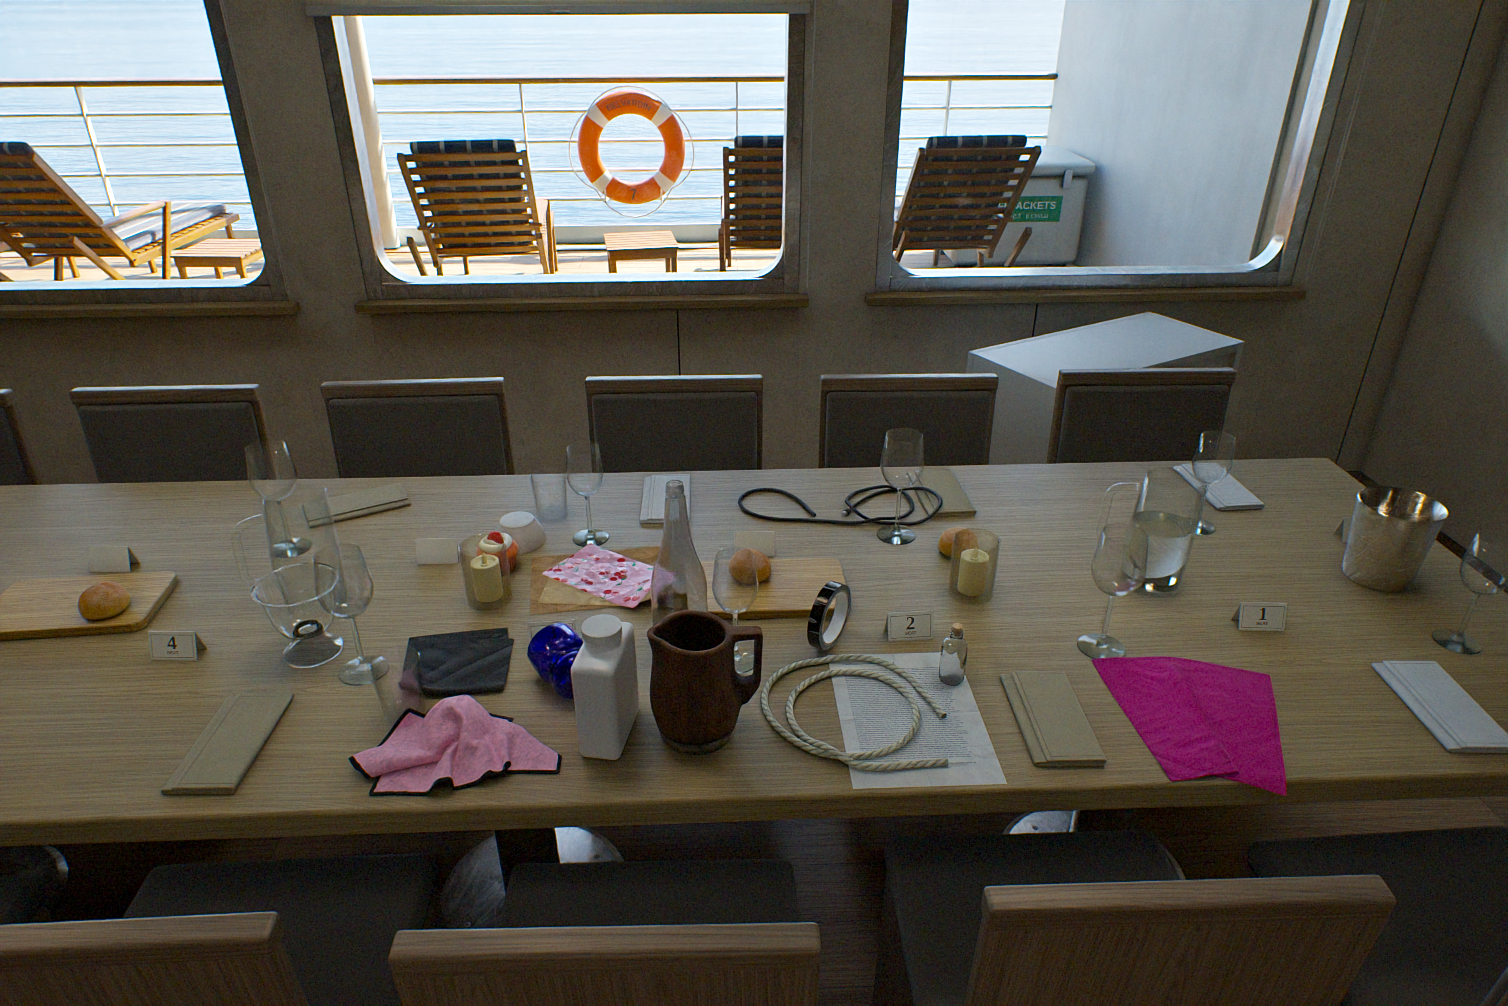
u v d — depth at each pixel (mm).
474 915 2026
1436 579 1775
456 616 1681
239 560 1846
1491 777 1344
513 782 1333
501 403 2385
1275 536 1913
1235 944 1053
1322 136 3053
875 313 3262
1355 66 2955
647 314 3231
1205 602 1712
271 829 1297
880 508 2019
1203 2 4866
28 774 1350
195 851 2191
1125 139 5794
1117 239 5938
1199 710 1441
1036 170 6093
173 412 2313
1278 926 1038
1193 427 2436
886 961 1624
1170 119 5234
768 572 1738
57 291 3120
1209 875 2124
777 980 995
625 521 1974
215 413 2318
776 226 5399
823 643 1561
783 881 1522
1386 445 3481
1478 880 1520
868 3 2820
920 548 1877
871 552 1865
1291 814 2278
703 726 1340
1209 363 2889
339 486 2115
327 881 1525
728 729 1374
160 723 1441
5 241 5274
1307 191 3132
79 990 1011
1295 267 3247
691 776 1342
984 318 3286
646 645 1607
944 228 5390
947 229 5401
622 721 1371
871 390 2373
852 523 1954
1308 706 1467
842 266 3182
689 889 1509
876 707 1468
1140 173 5607
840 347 3314
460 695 1424
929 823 2257
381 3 2752
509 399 3354
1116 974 1076
